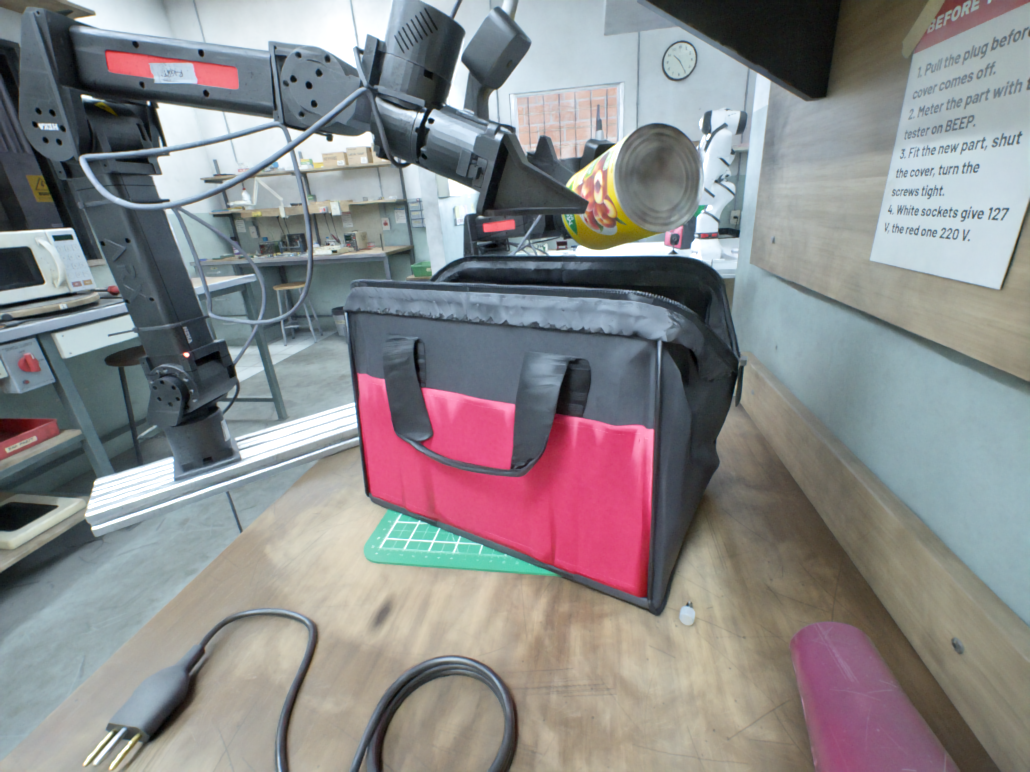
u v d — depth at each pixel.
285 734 0.288
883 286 0.346
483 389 0.381
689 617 0.340
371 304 0.420
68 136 0.394
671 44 3.618
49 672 1.298
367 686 0.316
